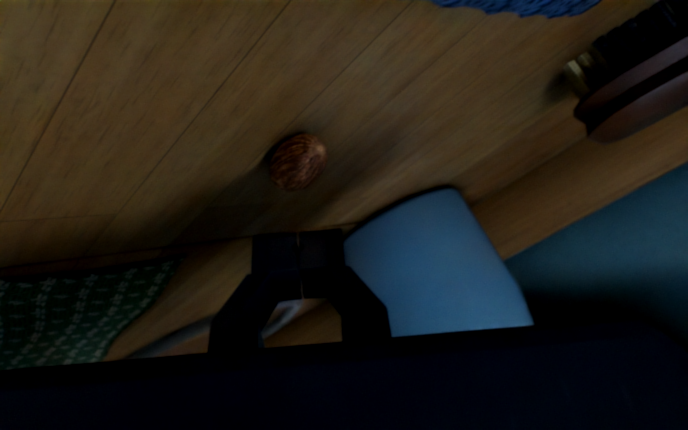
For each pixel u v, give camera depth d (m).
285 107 0.183
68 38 0.115
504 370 0.128
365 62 0.179
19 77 0.119
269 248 0.168
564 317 0.494
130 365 0.134
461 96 0.245
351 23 0.155
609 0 0.221
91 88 0.132
